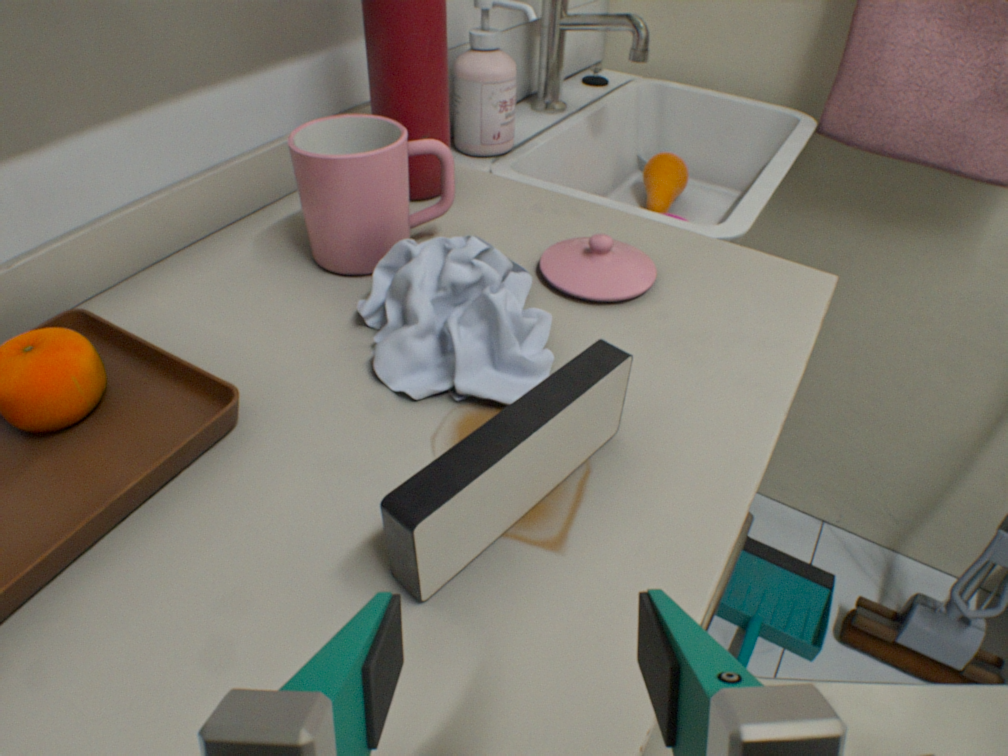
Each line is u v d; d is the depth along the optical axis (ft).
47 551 0.891
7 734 0.757
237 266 1.620
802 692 0.294
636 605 0.939
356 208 1.457
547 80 2.743
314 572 0.968
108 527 0.987
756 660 3.700
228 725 0.279
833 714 0.275
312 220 1.509
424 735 0.793
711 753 0.299
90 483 1.064
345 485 1.098
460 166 2.111
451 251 1.287
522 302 1.507
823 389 3.919
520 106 2.879
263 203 1.857
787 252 3.571
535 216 1.853
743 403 1.275
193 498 1.066
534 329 1.362
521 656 0.877
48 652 0.847
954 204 2.958
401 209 1.541
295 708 0.294
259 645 0.876
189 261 1.636
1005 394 3.301
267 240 1.722
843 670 3.641
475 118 2.308
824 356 3.795
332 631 0.897
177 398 1.230
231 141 1.729
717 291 1.581
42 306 1.401
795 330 1.466
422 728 0.799
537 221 1.830
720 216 3.042
